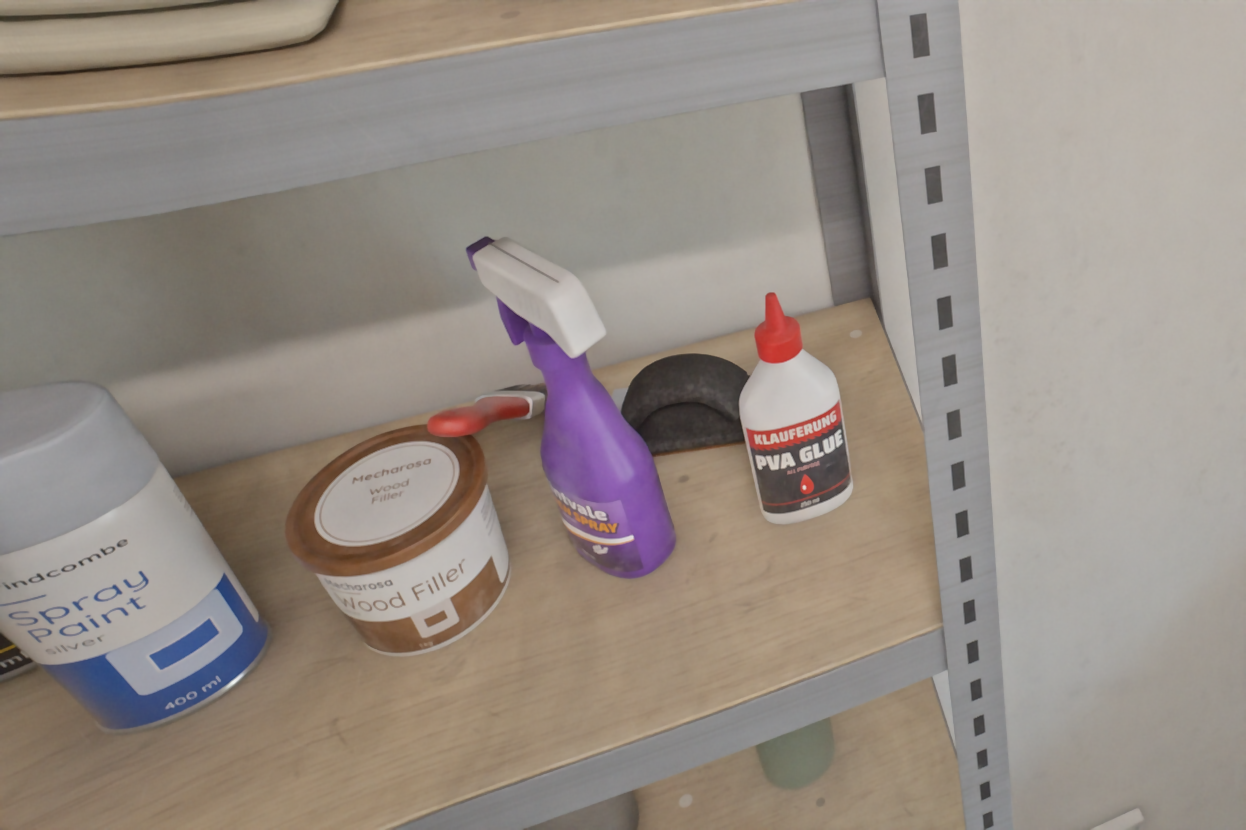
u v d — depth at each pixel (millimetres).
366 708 622
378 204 756
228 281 736
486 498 670
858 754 1037
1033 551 1231
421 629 642
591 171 812
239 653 635
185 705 621
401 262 782
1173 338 1166
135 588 581
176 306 730
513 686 637
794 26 455
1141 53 973
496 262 616
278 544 723
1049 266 1044
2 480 531
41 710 639
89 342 721
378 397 820
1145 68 982
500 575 686
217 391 767
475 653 655
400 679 638
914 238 528
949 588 658
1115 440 1203
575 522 689
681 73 445
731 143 848
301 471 780
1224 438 1284
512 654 655
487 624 673
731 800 996
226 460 792
